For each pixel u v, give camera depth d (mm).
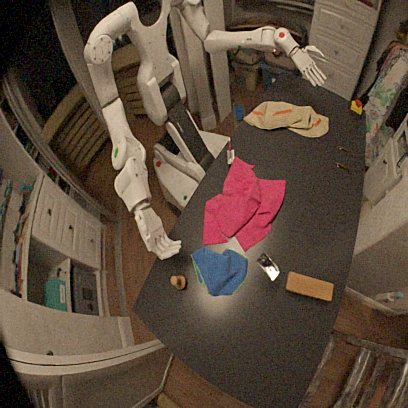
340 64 1262
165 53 519
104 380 280
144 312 433
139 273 1136
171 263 500
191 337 416
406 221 350
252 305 458
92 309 802
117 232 1258
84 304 732
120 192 385
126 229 1275
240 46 642
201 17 521
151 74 522
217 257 483
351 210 571
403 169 675
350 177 628
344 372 851
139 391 502
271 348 409
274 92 845
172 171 1035
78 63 611
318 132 717
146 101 631
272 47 604
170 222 1307
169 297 459
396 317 960
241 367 387
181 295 463
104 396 256
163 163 1064
